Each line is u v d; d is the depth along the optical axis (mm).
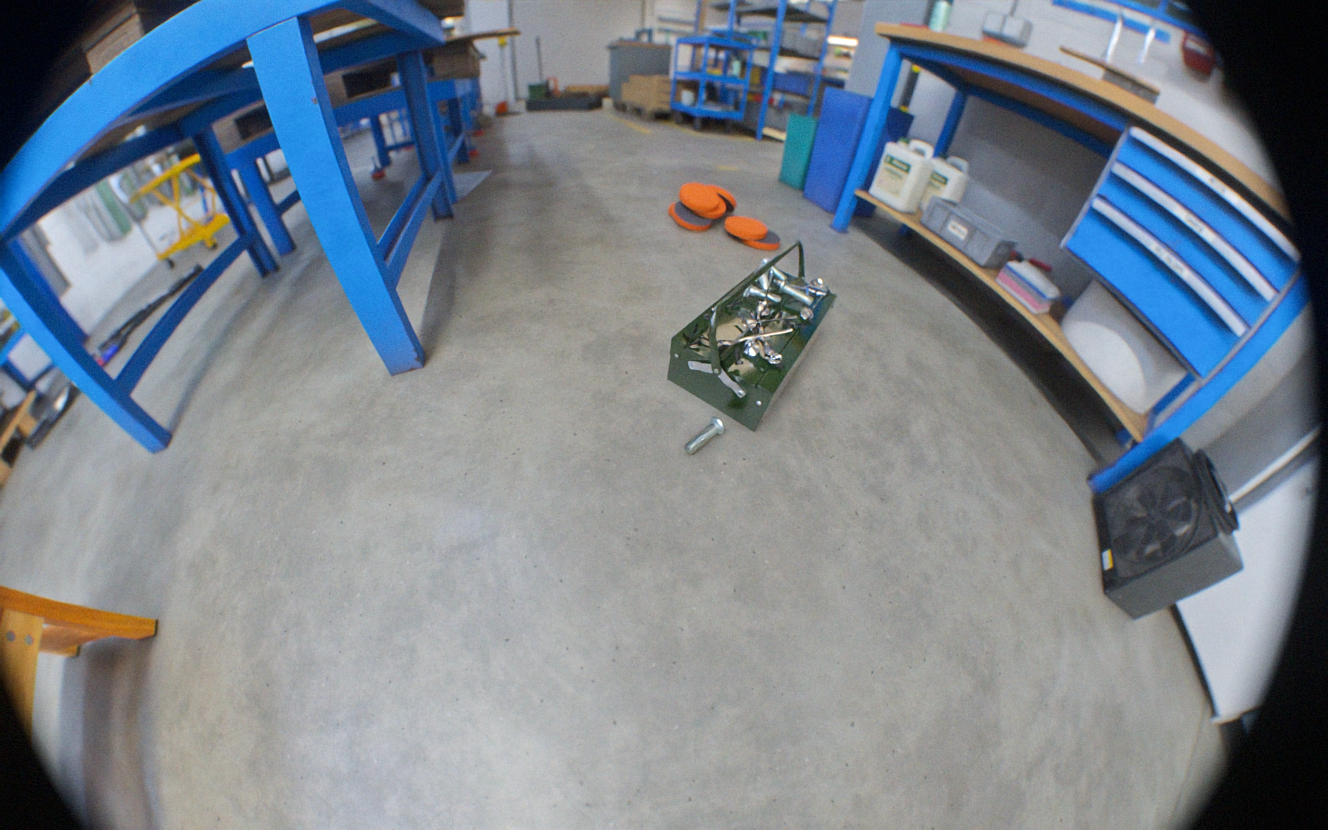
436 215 1212
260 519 448
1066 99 352
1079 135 515
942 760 284
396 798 255
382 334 594
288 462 525
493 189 1444
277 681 304
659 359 730
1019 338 978
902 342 843
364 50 642
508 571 457
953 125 965
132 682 198
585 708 357
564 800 286
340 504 489
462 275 927
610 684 377
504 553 472
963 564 466
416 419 607
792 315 694
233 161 746
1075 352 599
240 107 553
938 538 498
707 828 269
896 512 531
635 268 962
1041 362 897
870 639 406
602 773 310
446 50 882
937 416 678
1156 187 238
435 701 340
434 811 255
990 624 396
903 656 385
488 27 4286
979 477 578
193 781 161
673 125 2973
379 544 459
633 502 534
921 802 253
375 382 661
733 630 422
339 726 293
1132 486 413
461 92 1117
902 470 585
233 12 130
